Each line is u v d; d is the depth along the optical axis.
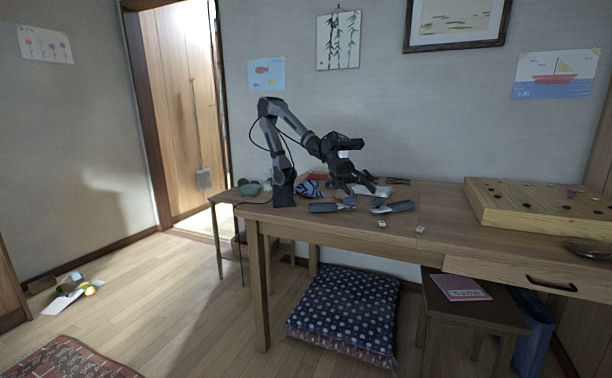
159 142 2.432
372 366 1.192
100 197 2.081
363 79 1.470
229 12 1.680
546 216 0.794
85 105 1.921
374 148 1.548
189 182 2.904
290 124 0.953
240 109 1.842
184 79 2.694
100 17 1.946
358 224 0.890
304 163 1.756
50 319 1.472
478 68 1.251
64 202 1.866
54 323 1.443
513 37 1.171
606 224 0.742
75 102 1.863
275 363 1.210
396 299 1.443
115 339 1.341
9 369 1.150
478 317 0.893
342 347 1.233
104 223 2.129
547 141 1.221
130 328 1.410
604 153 1.077
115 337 1.353
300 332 1.313
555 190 1.035
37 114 1.682
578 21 1.074
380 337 1.180
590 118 1.141
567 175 1.225
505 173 1.321
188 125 2.807
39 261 1.769
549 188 1.064
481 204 0.897
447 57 1.288
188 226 2.696
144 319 1.472
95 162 2.022
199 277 1.854
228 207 3.235
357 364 1.202
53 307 1.549
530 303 1.165
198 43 2.805
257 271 1.134
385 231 0.836
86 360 1.217
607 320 0.950
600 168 1.092
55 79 1.746
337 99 1.557
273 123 1.047
